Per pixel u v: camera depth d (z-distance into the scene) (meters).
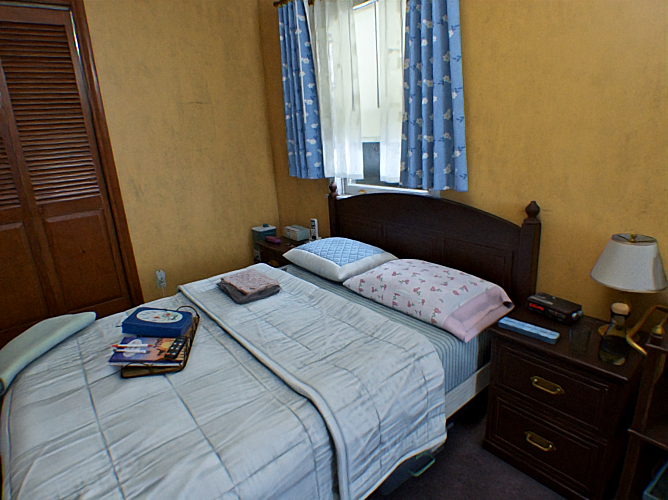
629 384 1.298
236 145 3.191
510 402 1.600
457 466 1.677
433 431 1.400
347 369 1.309
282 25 2.579
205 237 3.164
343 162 2.798
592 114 1.498
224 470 1.007
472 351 1.679
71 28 2.379
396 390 1.284
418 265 2.011
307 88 2.544
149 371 1.413
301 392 1.226
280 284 2.127
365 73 2.373
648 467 1.399
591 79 1.473
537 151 1.694
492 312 1.766
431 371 1.385
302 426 1.134
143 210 2.826
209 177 3.096
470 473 1.637
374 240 2.562
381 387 1.266
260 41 3.157
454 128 1.767
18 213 2.381
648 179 1.406
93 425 1.175
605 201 1.532
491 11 1.704
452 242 2.093
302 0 2.427
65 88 2.430
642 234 1.459
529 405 1.534
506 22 1.667
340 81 2.472
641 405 1.170
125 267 2.815
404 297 1.785
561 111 1.582
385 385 1.276
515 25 1.641
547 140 1.651
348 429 1.151
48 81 2.360
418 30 1.817
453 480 1.610
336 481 1.228
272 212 3.521
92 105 2.499
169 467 1.005
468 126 1.922
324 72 2.539
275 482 1.049
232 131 3.147
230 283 2.021
